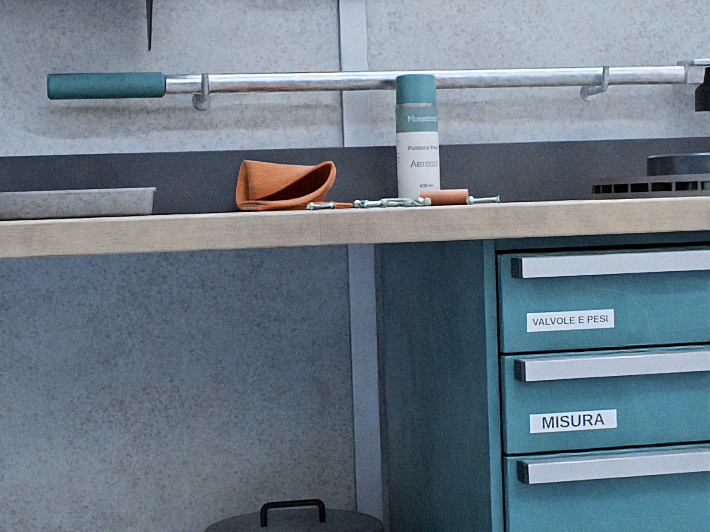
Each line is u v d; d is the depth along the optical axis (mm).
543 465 1732
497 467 1771
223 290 2355
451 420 1947
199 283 2347
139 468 2340
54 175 2272
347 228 1665
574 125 2454
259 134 2357
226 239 1640
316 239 1659
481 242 1763
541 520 1764
